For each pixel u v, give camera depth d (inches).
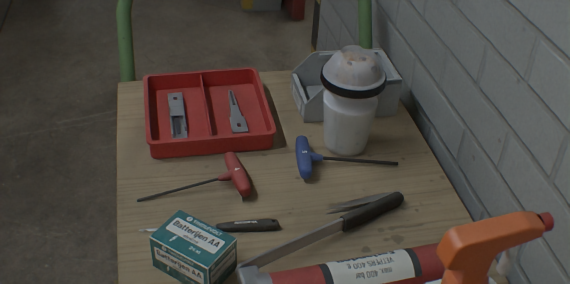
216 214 34.50
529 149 31.60
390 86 41.57
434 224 34.90
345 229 33.55
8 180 83.52
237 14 127.33
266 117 40.43
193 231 30.37
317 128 41.43
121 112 41.51
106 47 114.00
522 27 31.15
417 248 30.44
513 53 32.28
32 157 87.82
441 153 42.29
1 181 83.24
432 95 42.92
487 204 36.49
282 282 28.13
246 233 33.51
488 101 35.42
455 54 38.94
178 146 37.61
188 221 30.89
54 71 106.54
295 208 35.30
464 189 39.32
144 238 32.67
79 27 119.81
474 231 19.65
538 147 30.76
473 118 37.40
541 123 30.32
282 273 28.65
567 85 27.90
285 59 113.94
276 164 38.25
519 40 31.57
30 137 91.46
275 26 124.03
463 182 39.39
